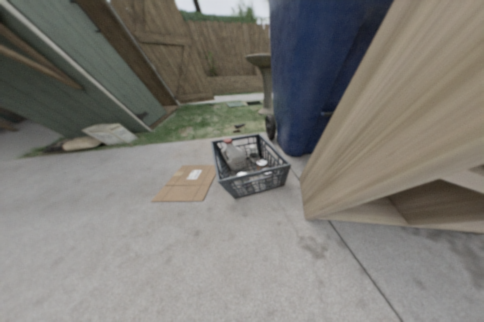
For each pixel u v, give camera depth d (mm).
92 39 898
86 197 581
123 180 669
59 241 427
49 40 659
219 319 284
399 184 133
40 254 397
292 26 336
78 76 790
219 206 525
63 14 760
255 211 502
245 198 555
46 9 685
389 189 146
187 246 406
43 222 485
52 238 436
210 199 555
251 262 368
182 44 1568
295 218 474
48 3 702
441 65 103
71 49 748
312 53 332
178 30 1479
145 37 1387
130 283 337
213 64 3069
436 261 360
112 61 1013
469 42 89
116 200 563
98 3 1156
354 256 377
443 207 296
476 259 361
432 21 113
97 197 579
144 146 984
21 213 520
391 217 385
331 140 302
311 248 393
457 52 94
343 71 390
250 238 421
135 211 515
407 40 135
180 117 1607
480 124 80
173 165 769
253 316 286
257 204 528
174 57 1626
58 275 354
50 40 672
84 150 970
